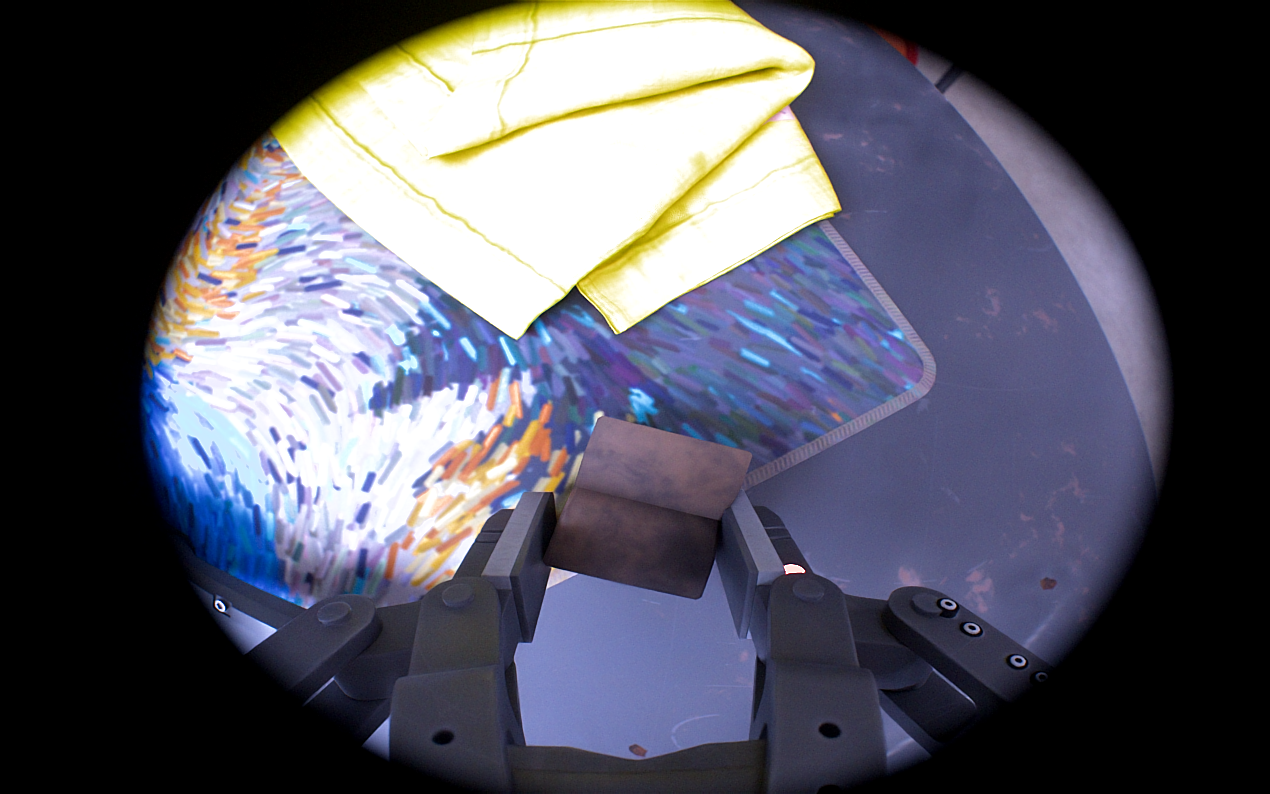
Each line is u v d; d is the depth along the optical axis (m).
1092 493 0.133
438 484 0.119
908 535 0.127
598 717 0.117
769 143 0.124
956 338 0.134
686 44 0.105
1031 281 0.139
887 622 0.067
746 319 0.129
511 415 0.122
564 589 0.120
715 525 0.102
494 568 0.078
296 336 0.120
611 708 0.117
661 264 0.126
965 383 0.133
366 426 0.119
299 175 0.125
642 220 0.115
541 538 0.096
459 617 0.064
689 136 0.114
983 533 0.129
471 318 0.124
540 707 0.116
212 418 0.116
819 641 0.060
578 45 0.115
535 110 0.112
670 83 0.112
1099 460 0.134
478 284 0.121
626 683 0.118
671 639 0.120
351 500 0.117
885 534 0.127
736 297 0.129
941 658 0.056
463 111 0.113
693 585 0.095
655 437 0.098
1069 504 0.132
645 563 0.095
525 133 0.122
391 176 0.124
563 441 0.122
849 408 0.128
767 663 0.059
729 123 0.116
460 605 0.066
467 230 0.123
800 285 0.131
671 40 0.106
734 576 0.090
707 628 0.121
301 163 0.123
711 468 0.098
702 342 0.127
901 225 0.137
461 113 0.113
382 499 0.117
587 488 0.102
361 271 0.123
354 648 0.058
